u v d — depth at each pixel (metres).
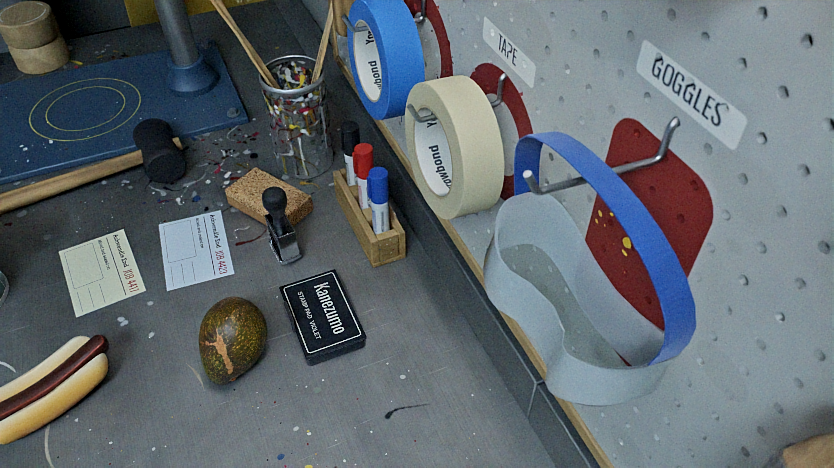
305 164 0.975
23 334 0.804
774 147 0.308
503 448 0.701
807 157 0.293
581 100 0.443
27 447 0.703
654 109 0.378
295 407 0.735
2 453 0.699
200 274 0.867
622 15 0.379
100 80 1.161
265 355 0.782
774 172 0.312
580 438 0.628
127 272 0.870
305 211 0.932
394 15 0.609
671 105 0.364
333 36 0.985
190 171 1.011
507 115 0.549
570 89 0.451
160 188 0.984
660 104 0.372
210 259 0.885
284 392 0.748
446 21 0.606
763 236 0.330
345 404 0.737
